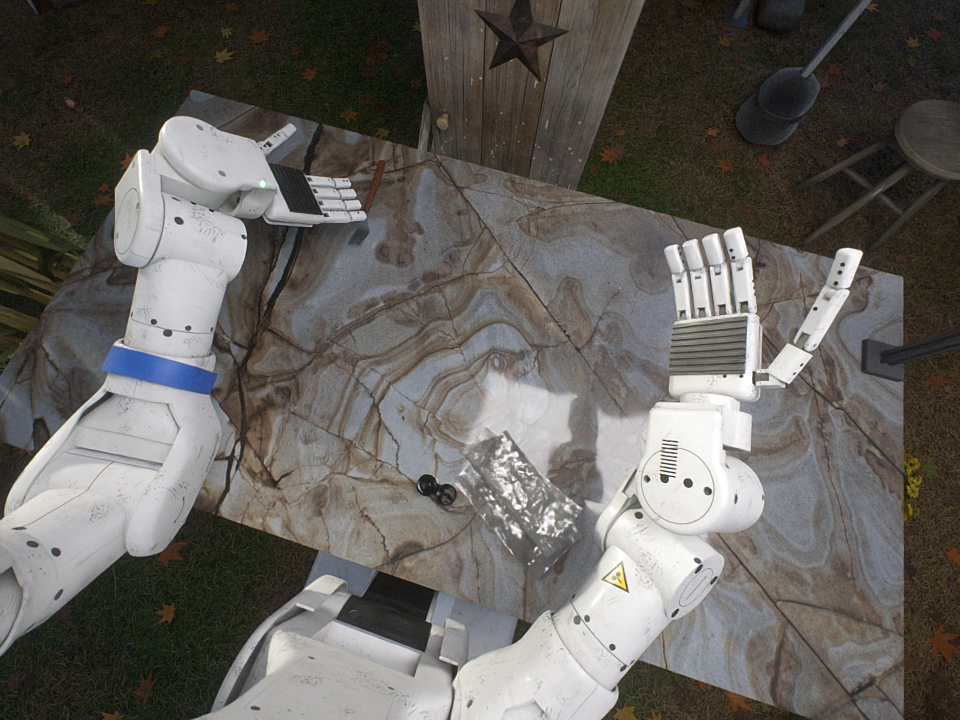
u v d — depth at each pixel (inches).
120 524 14.83
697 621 22.44
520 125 40.67
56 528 13.14
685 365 16.58
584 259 28.85
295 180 22.72
